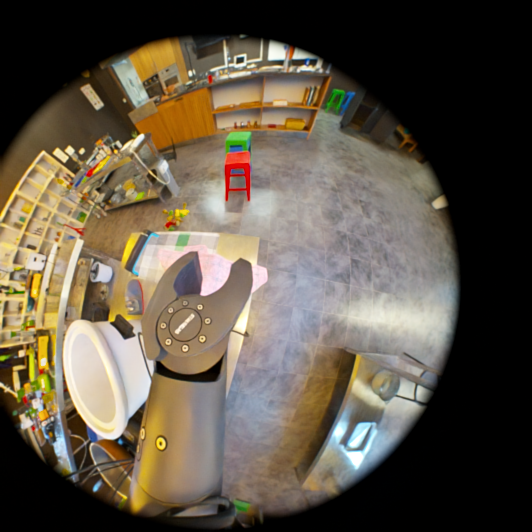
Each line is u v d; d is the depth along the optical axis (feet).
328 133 3.776
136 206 5.697
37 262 2.685
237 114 4.148
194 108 3.704
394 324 2.040
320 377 2.496
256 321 3.303
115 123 6.616
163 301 0.269
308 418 2.267
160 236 1.345
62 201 5.695
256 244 1.060
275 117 3.831
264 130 4.373
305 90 2.151
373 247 2.627
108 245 5.710
